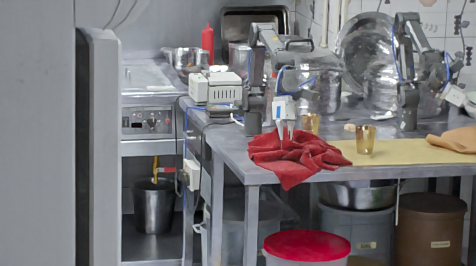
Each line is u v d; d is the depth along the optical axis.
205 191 5.478
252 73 5.141
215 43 6.577
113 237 2.167
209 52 6.309
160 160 6.687
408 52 5.345
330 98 5.559
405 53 5.342
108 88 2.110
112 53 2.099
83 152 2.128
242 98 5.202
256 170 4.761
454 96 5.061
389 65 5.566
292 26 6.683
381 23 6.004
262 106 5.190
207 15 6.536
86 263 2.171
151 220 6.338
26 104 2.087
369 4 5.981
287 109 4.773
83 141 2.124
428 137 5.106
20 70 2.072
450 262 5.718
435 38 6.089
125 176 6.665
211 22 6.548
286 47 5.608
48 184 2.123
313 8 6.390
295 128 5.343
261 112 5.205
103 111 2.116
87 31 2.156
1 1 2.042
